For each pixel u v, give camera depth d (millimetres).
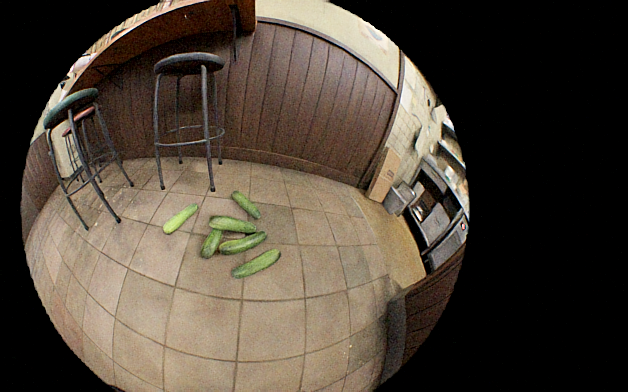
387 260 386
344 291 314
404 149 439
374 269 361
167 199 525
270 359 173
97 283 196
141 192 535
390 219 653
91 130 468
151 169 689
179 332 204
